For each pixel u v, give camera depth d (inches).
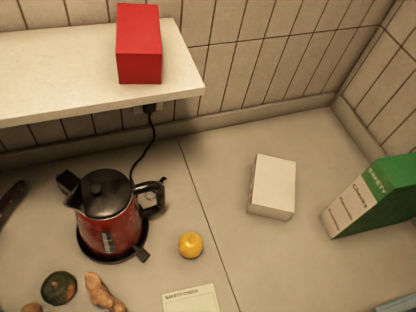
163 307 30.55
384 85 39.48
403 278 35.17
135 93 22.65
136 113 36.25
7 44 23.78
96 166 38.17
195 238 31.86
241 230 35.94
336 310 32.43
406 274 35.47
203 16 29.33
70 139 36.64
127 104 22.66
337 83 45.55
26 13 24.03
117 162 38.82
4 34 24.34
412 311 29.08
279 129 45.01
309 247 35.82
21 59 23.11
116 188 27.29
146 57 21.28
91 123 35.68
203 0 28.02
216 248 34.46
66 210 34.73
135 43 21.42
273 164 38.38
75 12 25.18
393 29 36.84
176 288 31.71
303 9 32.57
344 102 45.71
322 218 37.48
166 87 23.35
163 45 25.92
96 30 25.92
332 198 39.77
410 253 36.94
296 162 42.17
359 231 36.89
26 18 24.32
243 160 41.29
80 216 26.85
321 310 32.25
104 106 22.08
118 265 32.24
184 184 38.29
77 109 21.49
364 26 37.77
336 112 47.54
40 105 21.03
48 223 33.71
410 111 36.91
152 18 23.18
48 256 31.89
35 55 23.51
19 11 23.75
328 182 41.03
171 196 37.20
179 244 32.01
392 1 35.89
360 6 34.88
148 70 22.19
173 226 35.22
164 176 38.55
